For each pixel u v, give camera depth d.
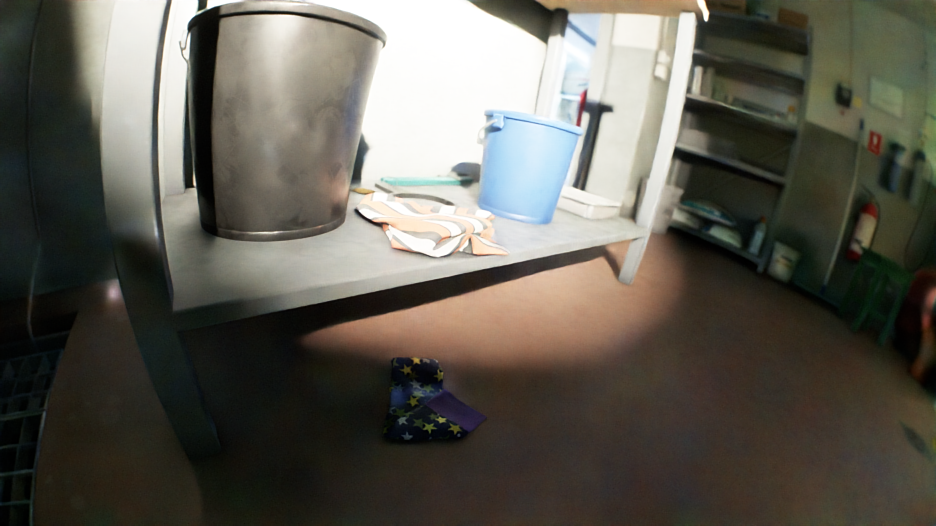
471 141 1.020
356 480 0.299
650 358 0.596
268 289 0.269
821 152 1.367
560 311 0.725
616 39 1.748
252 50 0.251
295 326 0.515
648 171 2.146
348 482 0.294
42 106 0.257
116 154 0.140
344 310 0.587
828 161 1.338
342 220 0.451
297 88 0.293
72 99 0.304
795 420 0.425
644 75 1.687
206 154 0.302
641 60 1.672
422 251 0.390
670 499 0.304
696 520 0.271
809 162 1.459
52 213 0.348
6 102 0.182
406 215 0.507
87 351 0.311
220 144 0.294
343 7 0.597
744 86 1.698
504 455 0.361
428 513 0.280
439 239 0.400
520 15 0.909
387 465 0.324
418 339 0.550
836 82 1.115
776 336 0.784
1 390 0.167
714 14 1.470
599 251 1.235
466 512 0.287
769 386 0.533
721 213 1.825
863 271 1.228
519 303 0.729
